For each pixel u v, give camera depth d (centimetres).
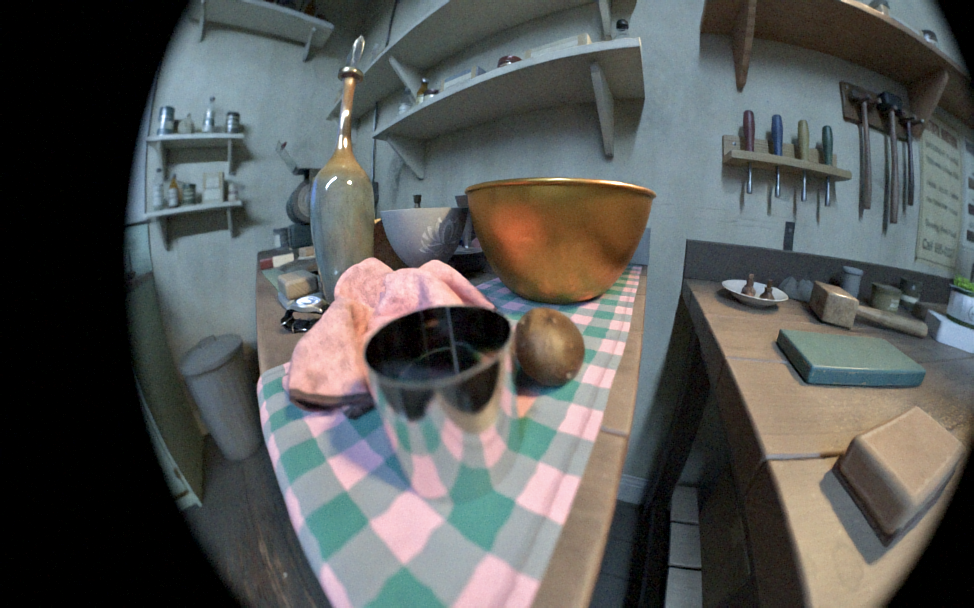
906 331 14.8
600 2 45.6
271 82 62.1
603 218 24.2
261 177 71.6
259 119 62.1
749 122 41.2
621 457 10.5
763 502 8.4
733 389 18.0
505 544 6.1
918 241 23.5
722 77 46.0
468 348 13.5
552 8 57.2
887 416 7.3
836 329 23.3
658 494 60.4
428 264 22.9
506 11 57.4
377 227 32.6
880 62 19.2
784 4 25.3
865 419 8.5
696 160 52.9
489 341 13.2
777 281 46.7
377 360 8.8
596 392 15.4
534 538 6.5
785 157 37.9
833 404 11.6
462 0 49.8
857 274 30.1
